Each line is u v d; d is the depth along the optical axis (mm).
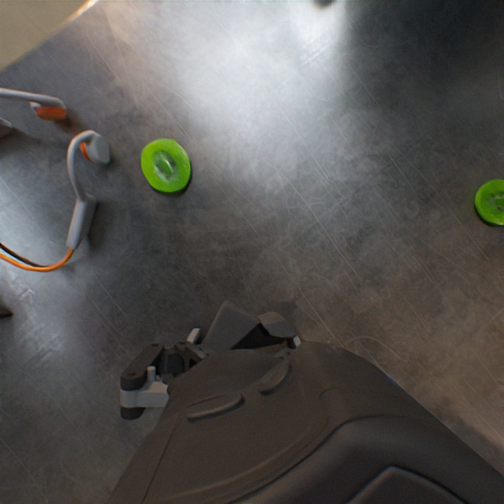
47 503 287
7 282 279
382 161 283
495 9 281
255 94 279
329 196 283
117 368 284
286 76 279
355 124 281
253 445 66
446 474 50
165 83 277
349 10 278
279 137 280
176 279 283
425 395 291
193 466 67
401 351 289
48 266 280
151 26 274
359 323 288
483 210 280
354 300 287
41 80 274
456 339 290
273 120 280
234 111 279
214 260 283
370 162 283
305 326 287
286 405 73
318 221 284
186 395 116
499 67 283
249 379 117
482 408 293
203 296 284
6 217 277
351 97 281
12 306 280
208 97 278
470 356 291
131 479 73
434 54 281
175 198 280
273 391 84
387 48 280
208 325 285
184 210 281
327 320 287
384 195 284
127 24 274
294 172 282
